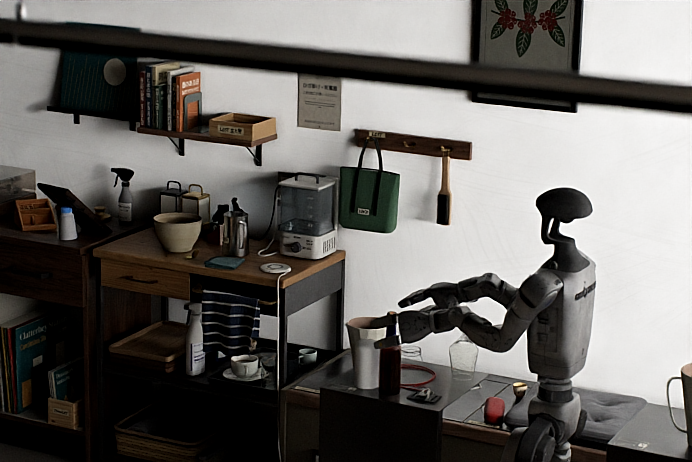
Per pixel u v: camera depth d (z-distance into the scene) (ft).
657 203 16.544
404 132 17.648
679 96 5.534
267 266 17.423
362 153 17.702
